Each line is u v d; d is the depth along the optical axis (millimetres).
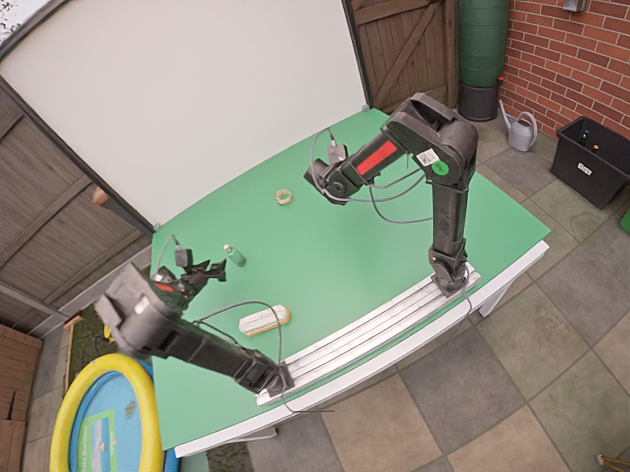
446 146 291
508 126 1732
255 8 751
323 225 874
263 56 892
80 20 537
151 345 294
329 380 588
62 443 1194
